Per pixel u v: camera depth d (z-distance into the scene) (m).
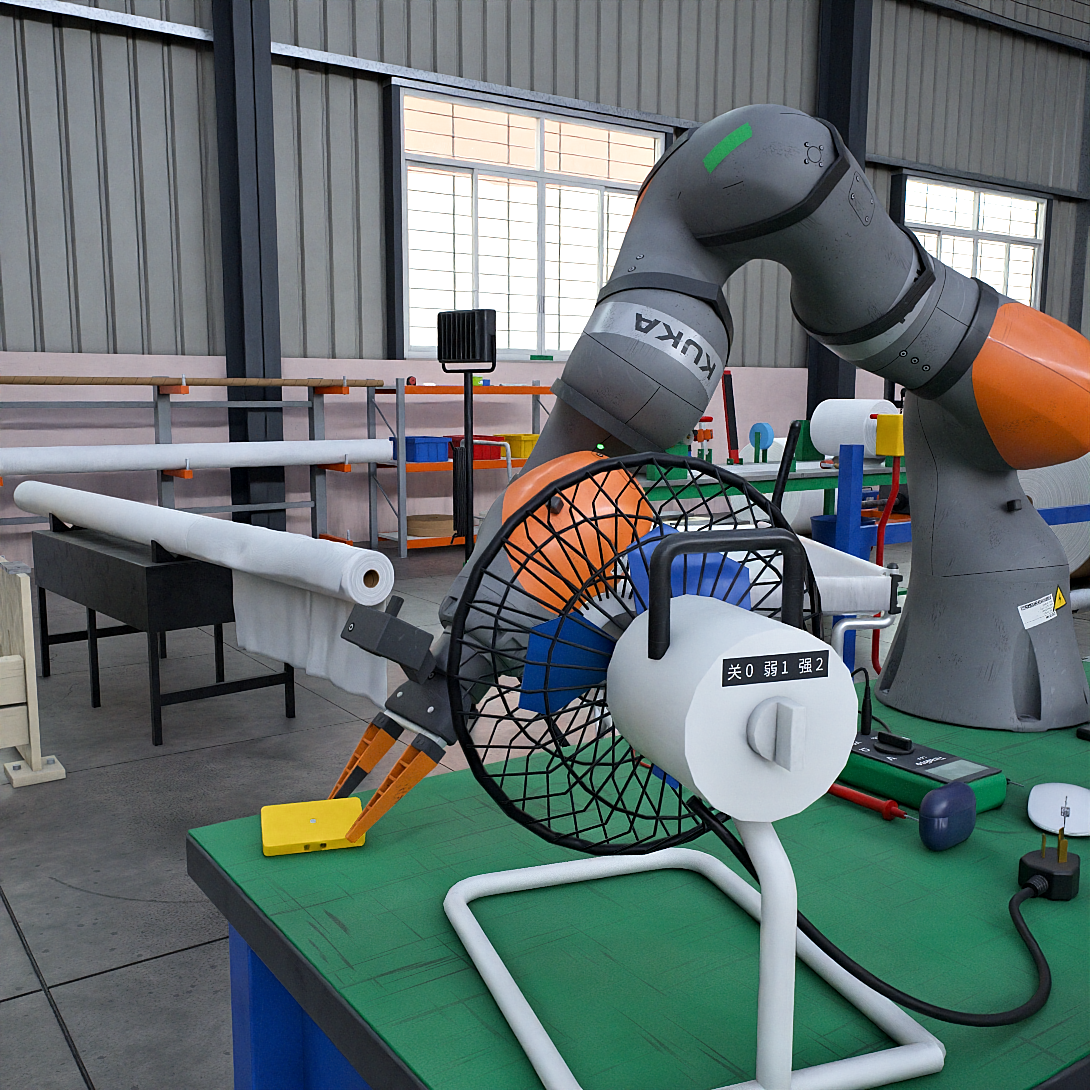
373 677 2.962
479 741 3.716
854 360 1.173
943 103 12.191
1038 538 1.232
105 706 4.117
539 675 0.669
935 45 12.045
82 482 7.423
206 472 7.887
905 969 0.707
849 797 0.981
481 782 0.663
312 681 4.476
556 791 1.018
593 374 0.984
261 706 4.121
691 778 0.541
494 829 0.929
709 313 0.990
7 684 3.277
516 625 0.619
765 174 0.983
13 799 3.184
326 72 8.229
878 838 0.914
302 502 7.767
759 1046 0.562
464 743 0.654
